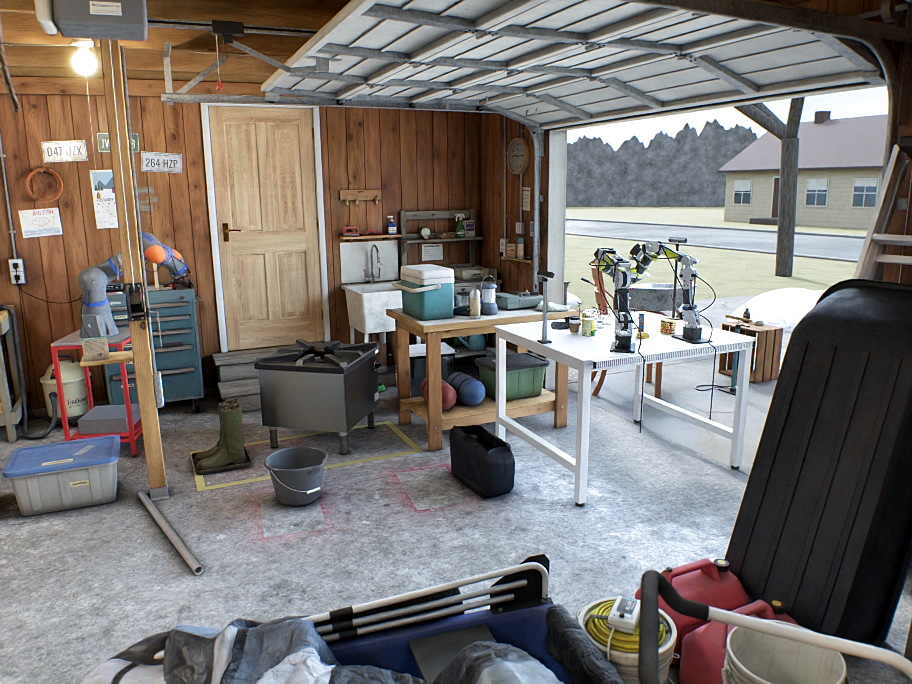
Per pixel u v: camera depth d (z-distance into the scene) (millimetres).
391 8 2426
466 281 5898
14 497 3696
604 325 4218
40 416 5104
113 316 4756
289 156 5523
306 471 3518
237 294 5573
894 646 2372
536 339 3842
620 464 4095
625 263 3523
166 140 5101
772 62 2945
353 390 4319
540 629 2186
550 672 2129
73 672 2304
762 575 2434
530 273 5647
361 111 5694
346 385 4201
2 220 4740
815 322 2497
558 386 4675
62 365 4792
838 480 2292
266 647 1871
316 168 5620
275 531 3324
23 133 4687
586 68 3596
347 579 2901
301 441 4549
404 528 3347
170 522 3417
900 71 2714
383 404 5332
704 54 2997
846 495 2260
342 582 2878
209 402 5429
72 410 4810
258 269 5601
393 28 2735
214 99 4181
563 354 3516
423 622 2127
